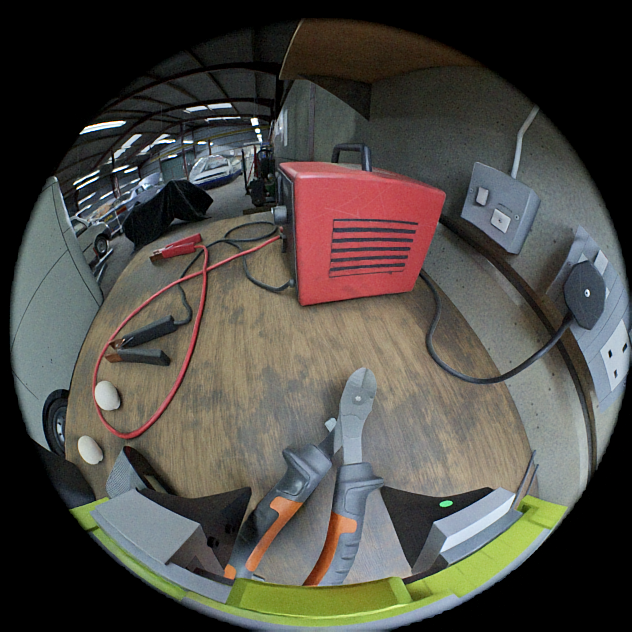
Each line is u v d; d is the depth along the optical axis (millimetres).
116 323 226
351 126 390
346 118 391
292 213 157
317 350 214
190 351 199
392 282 246
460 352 215
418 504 54
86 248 1987
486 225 149
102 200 5026
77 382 136
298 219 156
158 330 206
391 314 253
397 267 225
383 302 267
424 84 97
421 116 168
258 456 141
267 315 245
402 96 163
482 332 228
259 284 276
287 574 62
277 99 2336
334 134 516
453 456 135
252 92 3347
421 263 229
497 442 133
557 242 76
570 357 81
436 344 223
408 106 173
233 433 152
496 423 148
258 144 11261
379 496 119
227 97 3304
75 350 635
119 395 151
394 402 177
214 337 220
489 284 201
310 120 705
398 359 209
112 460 93
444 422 159
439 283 307
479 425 151
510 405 159
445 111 118
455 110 100
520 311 156
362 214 164
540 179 58
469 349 218
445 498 50
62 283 460
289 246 230
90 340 195
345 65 114
